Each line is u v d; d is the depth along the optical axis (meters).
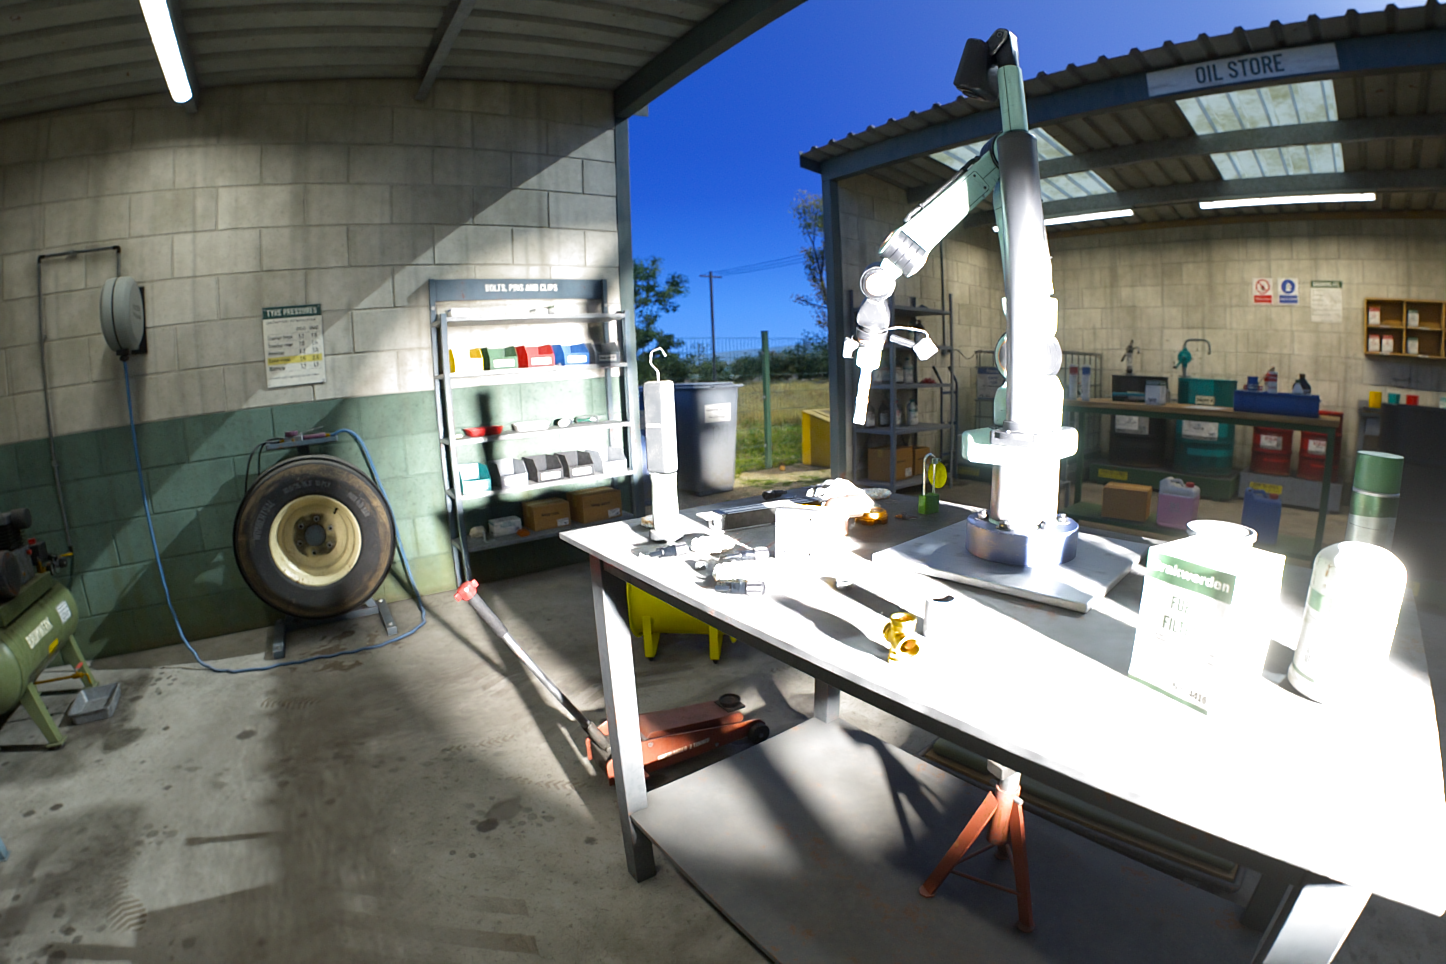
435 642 2.643
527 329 3.407
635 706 1.216
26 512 1.629
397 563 3.153
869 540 1.033
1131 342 5.576
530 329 3.417
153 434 2.327
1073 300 6.135
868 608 0.740
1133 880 0.898
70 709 1.674
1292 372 4.390
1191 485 3.245
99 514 2.199
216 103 2.207
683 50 2.827
